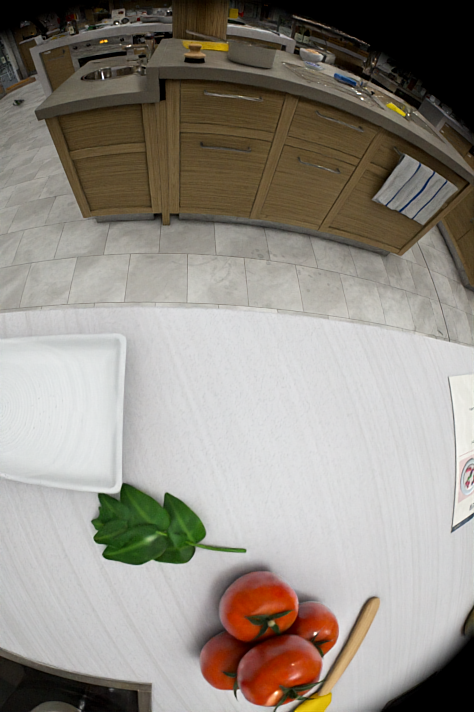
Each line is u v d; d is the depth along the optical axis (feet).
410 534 0.605
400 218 3.016
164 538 0.612
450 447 0.658
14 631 0.558
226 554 0.630
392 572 0.580
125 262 4.188
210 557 0.629
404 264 4.258
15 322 0.765
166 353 0.737
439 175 1.709
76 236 4.340
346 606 0.567
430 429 0.676
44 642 0.555
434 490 0.630
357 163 2.306
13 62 6.106
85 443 0.674
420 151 1.620
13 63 6.168
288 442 0.686
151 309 0.762
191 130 2.369
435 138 1.464
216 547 0.626
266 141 2.390
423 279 4.197
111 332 0.751
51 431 0.680
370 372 0.720
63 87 1.938
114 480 0.620
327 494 0.654
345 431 0.687
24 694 0.419
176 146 2.635
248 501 0.659
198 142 2.554
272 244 4.252
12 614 0.575
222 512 0.654
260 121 2.095
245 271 4.131
